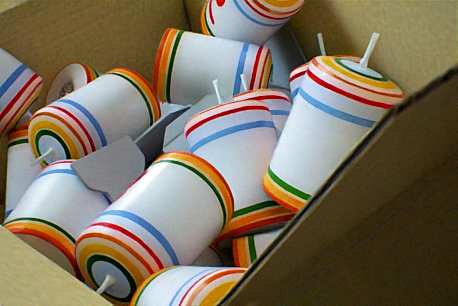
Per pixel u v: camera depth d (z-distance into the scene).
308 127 0.333
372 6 0.432
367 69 0.343
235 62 0.449
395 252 0.253
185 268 0.297
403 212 0.251
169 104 0.487
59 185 0.357
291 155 0.338
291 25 0.489
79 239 0.324
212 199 0.342
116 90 0.426
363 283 0.247
